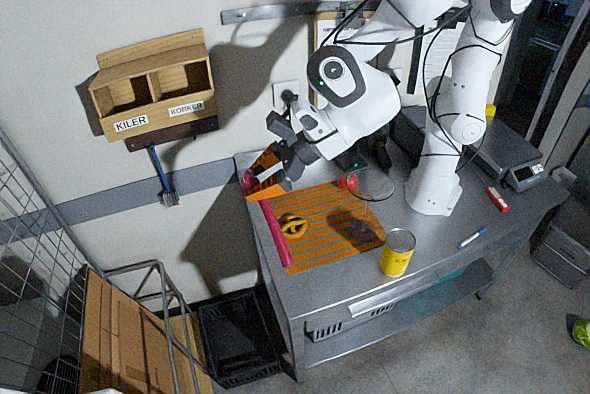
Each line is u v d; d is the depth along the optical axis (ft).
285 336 4.221
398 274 2.421
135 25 2.179
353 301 2.378
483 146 3.432
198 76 2.693
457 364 4.338
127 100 2.563
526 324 4.673
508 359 4.244
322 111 1.763
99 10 1.969
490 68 1.933
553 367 4.015
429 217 2.930
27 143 2.376
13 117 2.178
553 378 3.890
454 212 2.967
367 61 1.941
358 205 3.065
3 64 1.907
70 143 2.589
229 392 4.195
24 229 2.912
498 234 2.748
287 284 2.439
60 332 3.428
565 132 6.131
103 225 3.378
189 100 2.338
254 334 4.909
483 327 4.777
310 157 1.833
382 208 3.040
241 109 3.116
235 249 4.508
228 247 4.427
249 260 4.794
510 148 3.417
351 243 2.719
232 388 4.248
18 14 1.756
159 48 2.378
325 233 2.811
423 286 2.758
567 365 4.009
